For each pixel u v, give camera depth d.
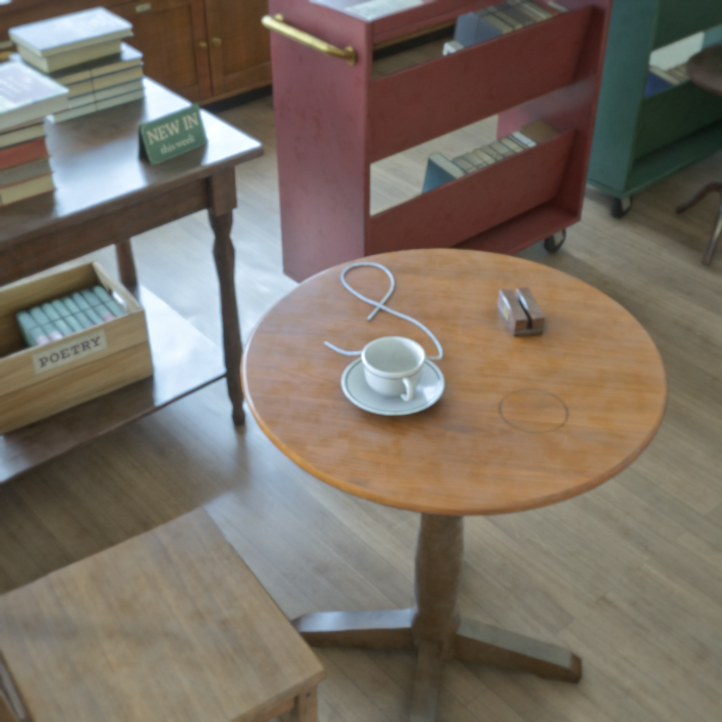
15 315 2.531
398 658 2.098
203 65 3.943
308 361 1.649
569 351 1.670
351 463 1.464
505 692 2.036
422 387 1.581
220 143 2.212
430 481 1.436
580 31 2.905
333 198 2.665
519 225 3.191
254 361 1.649
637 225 3.448
